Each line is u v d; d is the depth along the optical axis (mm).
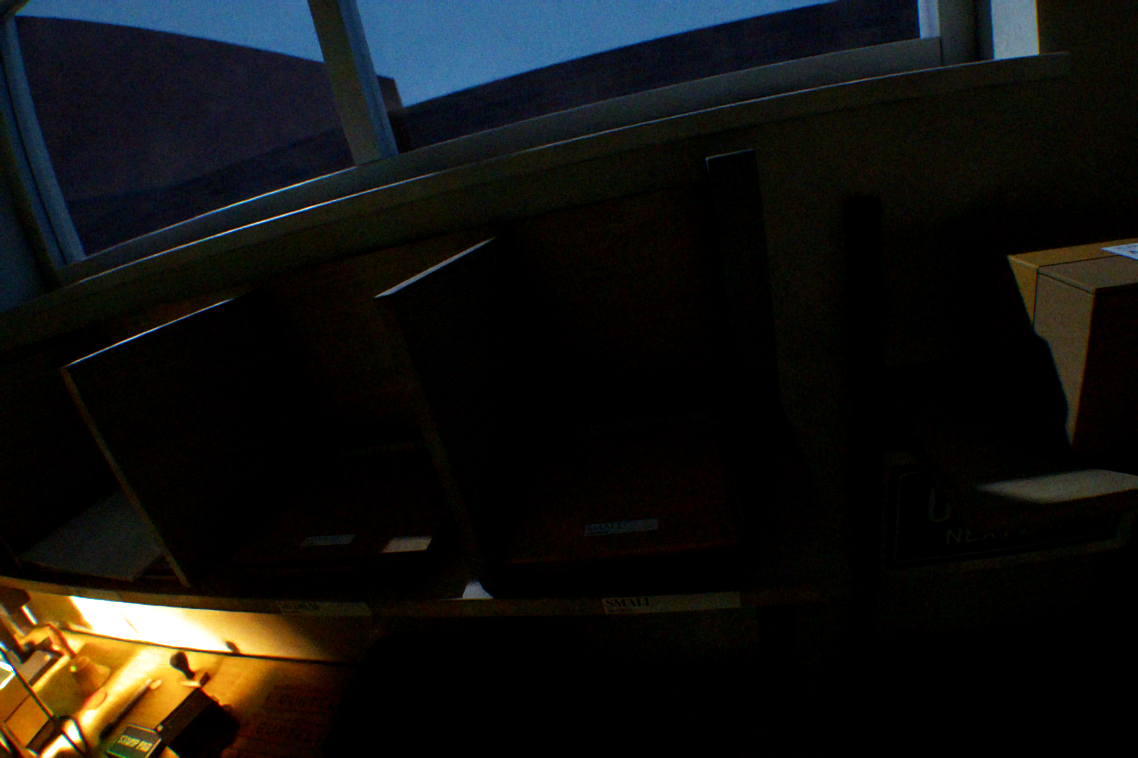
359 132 620
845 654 698
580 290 513
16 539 488
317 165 3808
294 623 855
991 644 618
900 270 494
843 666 708
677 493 368
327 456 634
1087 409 293
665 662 752
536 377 526
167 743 653
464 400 359
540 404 526
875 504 552
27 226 750
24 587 490
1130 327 270
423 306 321
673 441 435
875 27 2962
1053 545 554
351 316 561
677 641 731
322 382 601
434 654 701
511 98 3442
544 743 658
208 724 702
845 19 2972
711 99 553
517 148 602
